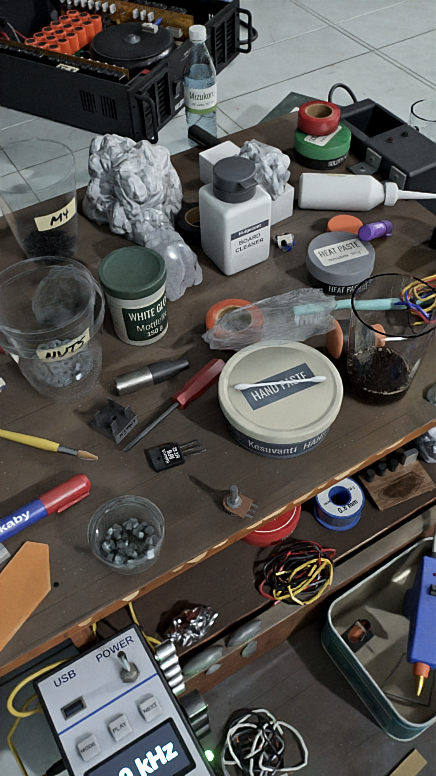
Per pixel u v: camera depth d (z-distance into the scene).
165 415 0.598
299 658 0.766
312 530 0.774
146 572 0.517
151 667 0.510
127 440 0.594
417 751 0.702
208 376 0.618
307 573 0.735
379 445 0.584
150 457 0.579
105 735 0.482
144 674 0.507
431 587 0.702
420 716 0.723
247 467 0.573
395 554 0.776
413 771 0.690
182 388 0.628
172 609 0.721
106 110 1.466
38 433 0.601
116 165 0.718
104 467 0.577
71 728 0.486
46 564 0.520
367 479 0.799
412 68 1.676
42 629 0.492
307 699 0.739
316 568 0.745
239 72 1.685
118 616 0.718
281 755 0.699
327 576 0.729
